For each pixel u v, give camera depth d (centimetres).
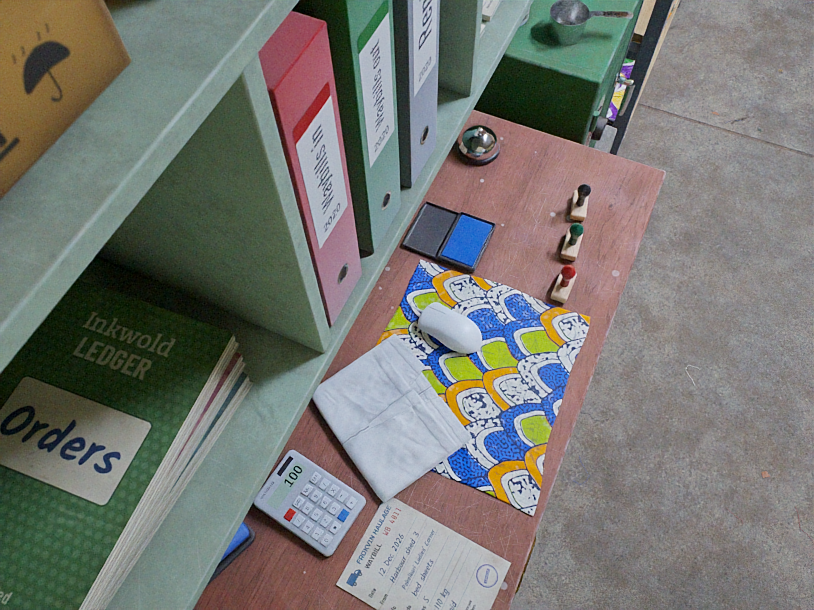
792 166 234.7
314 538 103.7
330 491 106.9
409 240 131.0
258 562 103.8
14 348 29.9
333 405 114.1
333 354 72.9
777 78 254.3
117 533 57.0
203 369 63.9
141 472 59.4
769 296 210.8
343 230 65.6
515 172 138.8
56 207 31.7
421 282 126.6
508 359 119.0
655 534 177.9
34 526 57.4
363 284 75.7
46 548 56.5
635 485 183.9
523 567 102.9
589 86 139.8
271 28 39.2
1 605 54.5
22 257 30.5
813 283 212.7
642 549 176.2
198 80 35.5
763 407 193.8
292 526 104.7
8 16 28.8
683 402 194.9
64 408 62.3
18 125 31.2
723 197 229.0
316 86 49.7
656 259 217.8
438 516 106.6
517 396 115.7
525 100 150.1
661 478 184.7
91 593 55.6
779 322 206.5
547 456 110.8
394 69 62.7
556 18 145.5
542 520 179.9
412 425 112.7
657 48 243.1
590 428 191.6
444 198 136.0
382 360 117.6
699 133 242.5
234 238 57.7
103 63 34.4
